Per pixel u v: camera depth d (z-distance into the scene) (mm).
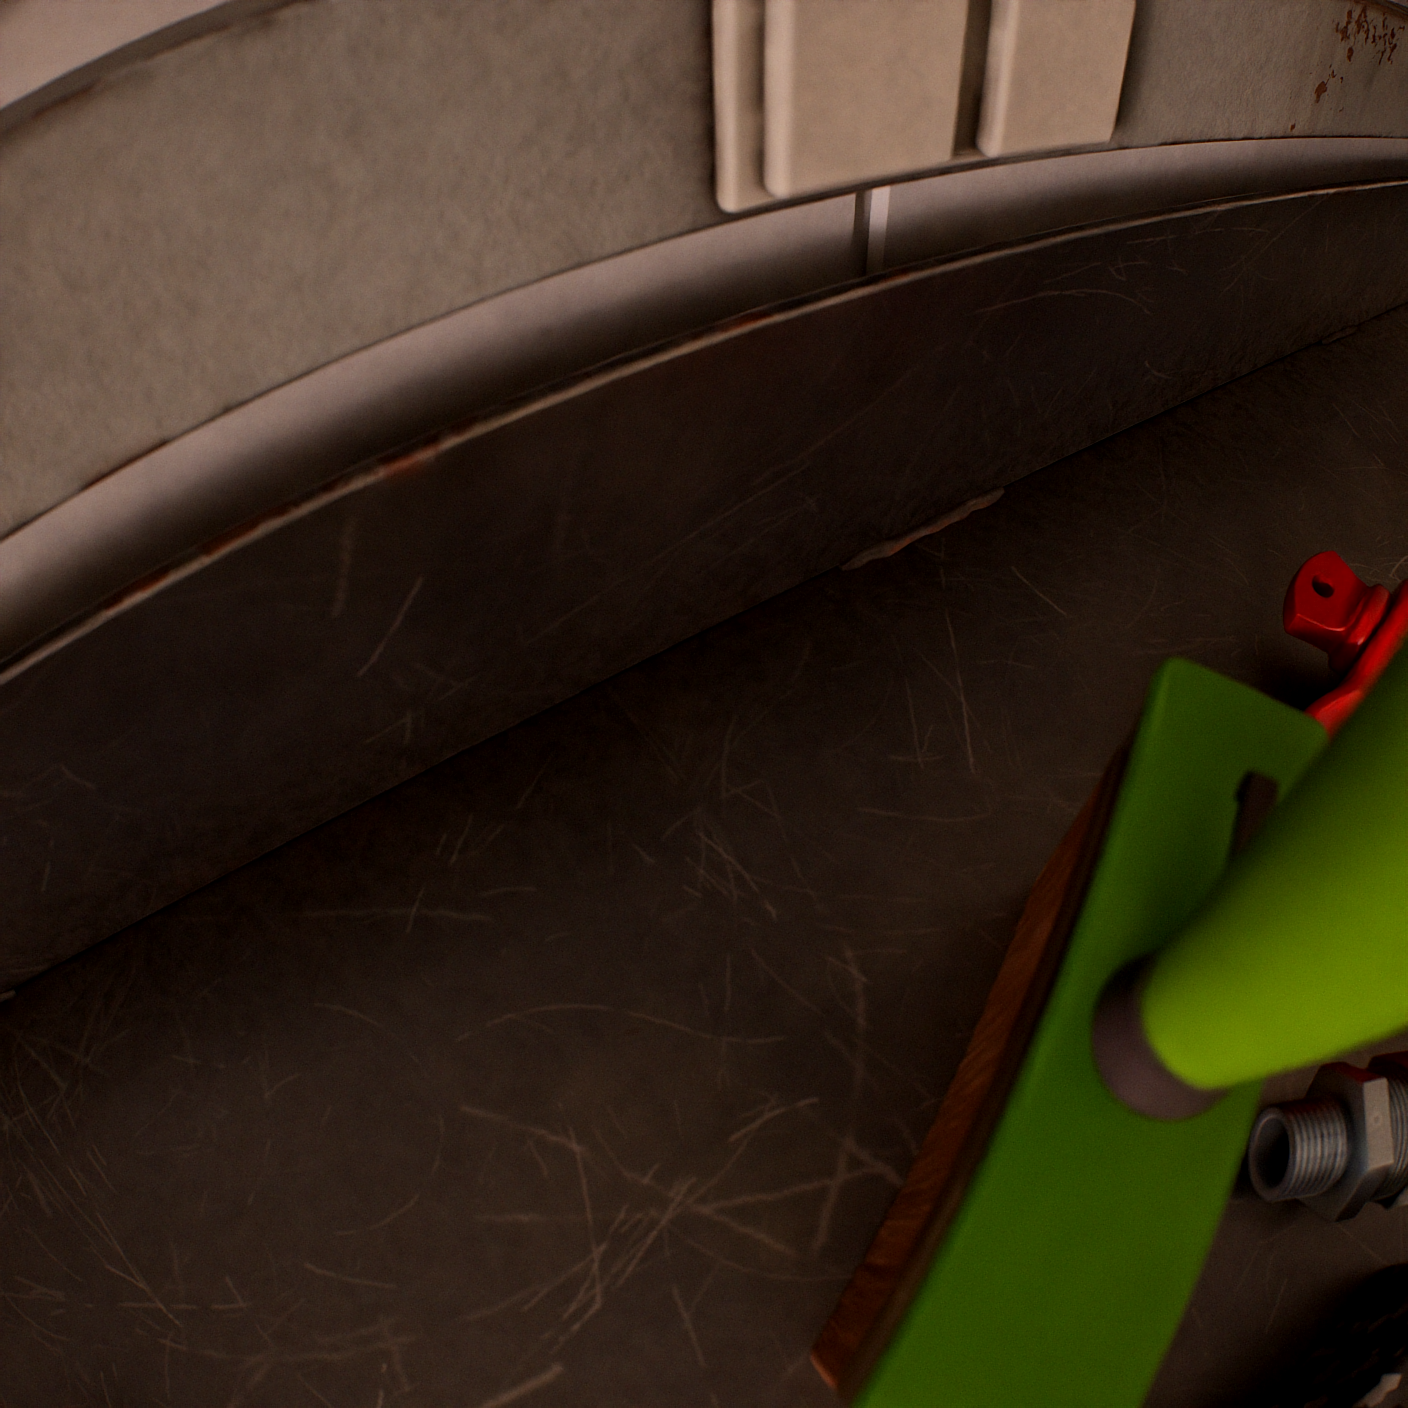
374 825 215
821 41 127
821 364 197
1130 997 99
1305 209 257
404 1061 181
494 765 225
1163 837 118
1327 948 55
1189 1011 79
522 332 202
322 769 200
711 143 147
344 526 158
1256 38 187
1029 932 172
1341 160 330
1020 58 147
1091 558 263
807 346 190
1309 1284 141
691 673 240
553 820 216
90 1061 174
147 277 108
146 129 92
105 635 140
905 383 217
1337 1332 128
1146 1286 83
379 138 115
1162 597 254
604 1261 157
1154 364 276
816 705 234
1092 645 244
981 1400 77
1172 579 258
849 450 224
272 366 133
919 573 259
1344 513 278
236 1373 135
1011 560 262
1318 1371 119
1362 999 54
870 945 197
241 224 112
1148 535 269
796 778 222
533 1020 188
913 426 231
